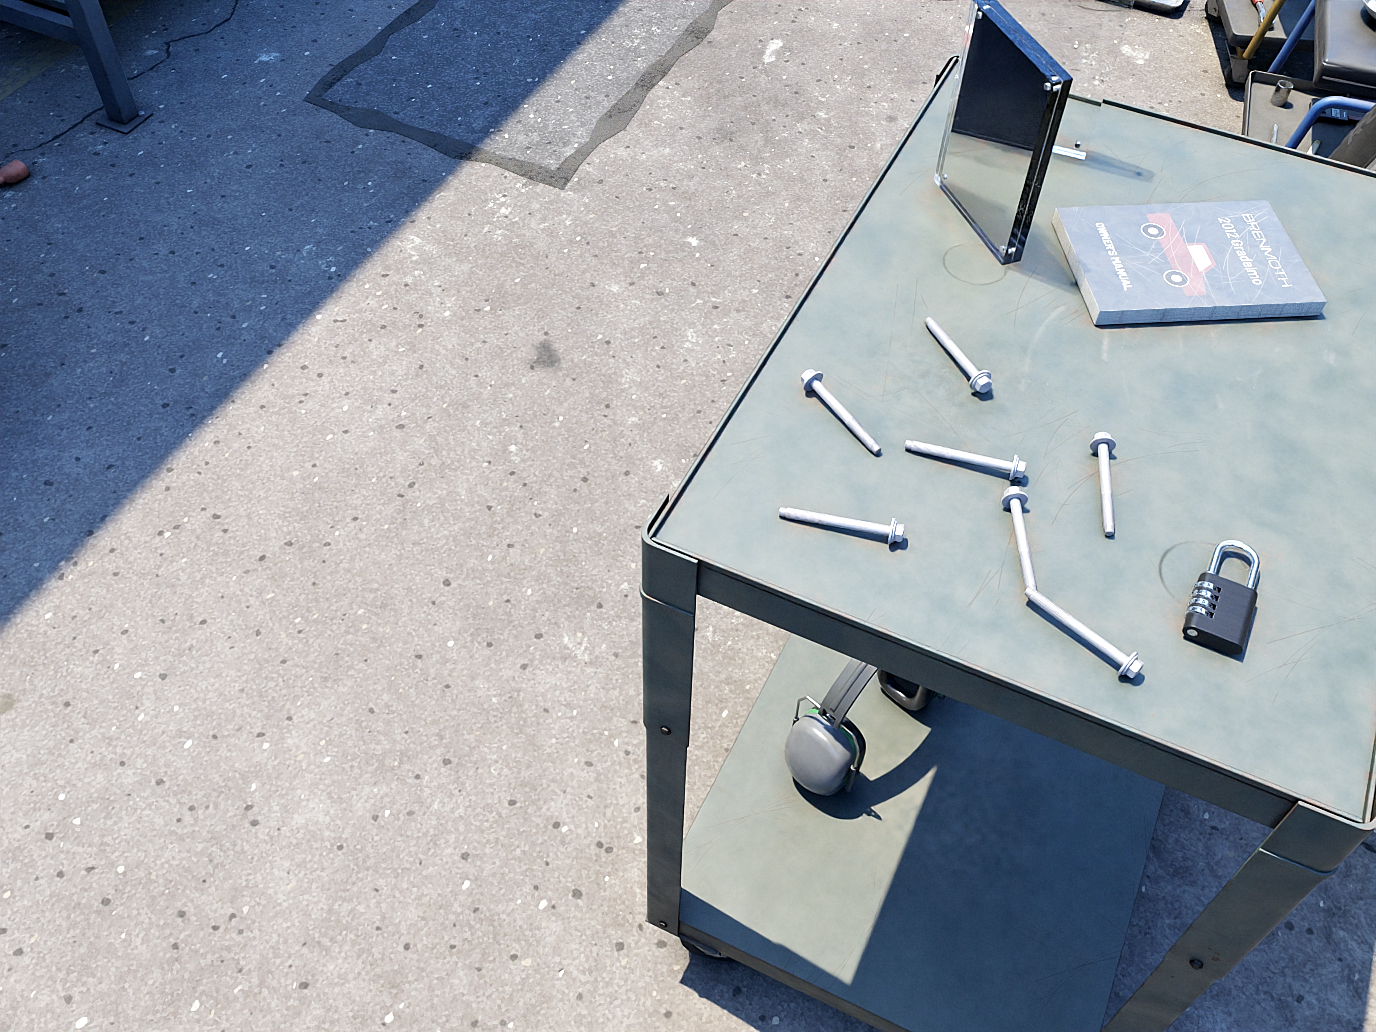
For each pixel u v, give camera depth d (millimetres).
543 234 2420
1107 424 992
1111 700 837
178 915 1583
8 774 1696
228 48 2786
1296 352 1049
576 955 1565
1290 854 827
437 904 1600
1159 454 974
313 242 2388
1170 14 2976
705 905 1434
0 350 2190
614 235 2424
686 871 1458
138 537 1947
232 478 2025
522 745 1743
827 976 1387
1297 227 1151
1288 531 930
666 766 1149
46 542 1937
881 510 932
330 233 2406
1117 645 864
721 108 2693
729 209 2482
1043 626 872
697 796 1702
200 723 1751
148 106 2644
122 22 2840
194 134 2588
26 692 1774
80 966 1541
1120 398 1010
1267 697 841
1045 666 852
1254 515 939
